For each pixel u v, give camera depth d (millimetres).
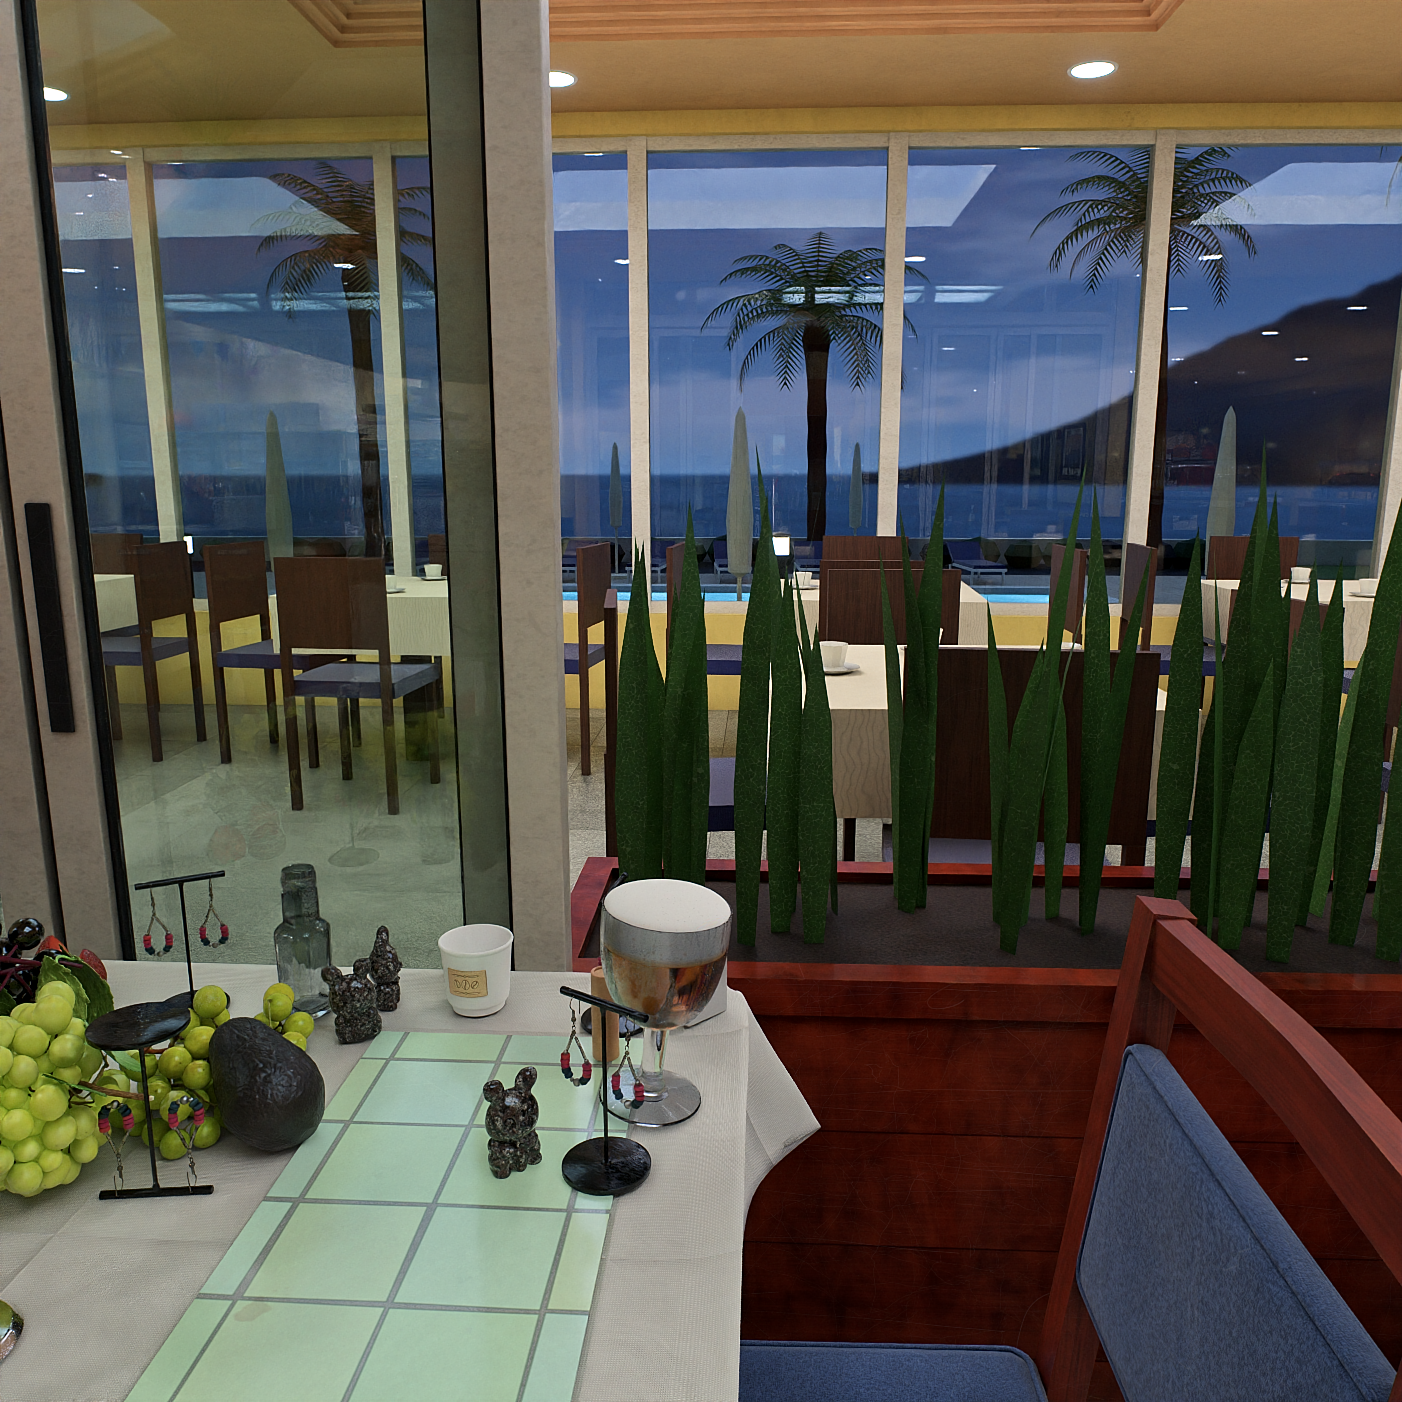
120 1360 554
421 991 954
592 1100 785
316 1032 888
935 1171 1271
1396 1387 477
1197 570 1316
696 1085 808
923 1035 1238
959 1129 1259
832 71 4669
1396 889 1281
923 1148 1266
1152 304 5264
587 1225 653
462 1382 538
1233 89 4856
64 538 1025
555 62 4565
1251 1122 1238
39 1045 656
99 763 1078
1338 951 1321
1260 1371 571
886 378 5399
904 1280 1302
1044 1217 1276
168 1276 614
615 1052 838
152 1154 678
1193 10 4031
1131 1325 736
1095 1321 802
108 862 1095
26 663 1063
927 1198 1279
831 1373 880
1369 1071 1218
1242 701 1378
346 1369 546
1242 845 1296
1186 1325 660
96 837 1084
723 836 3713
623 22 4282
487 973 899
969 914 1438
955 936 1369
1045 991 1207
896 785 1463
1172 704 1369
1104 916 1430
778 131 5167
